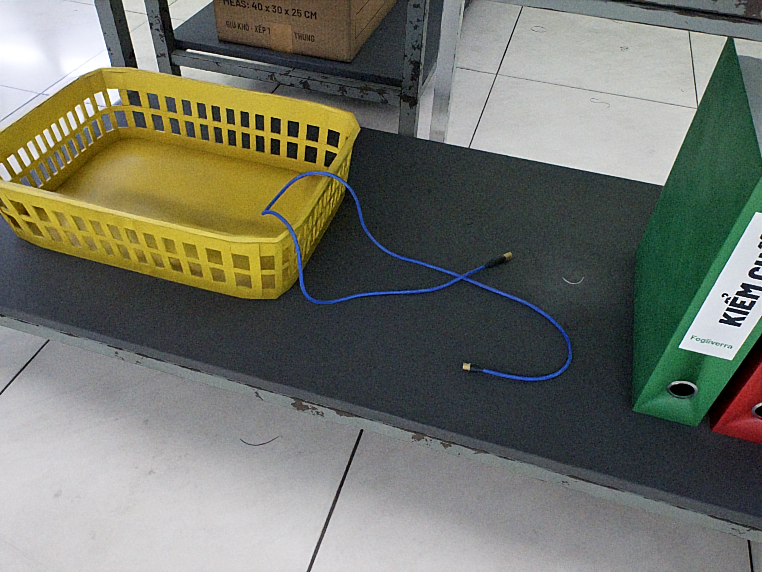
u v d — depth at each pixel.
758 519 0.631
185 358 0.747
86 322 0.780
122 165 1.015
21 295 0.808
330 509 0.790
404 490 0.810
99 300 0.807
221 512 0.780
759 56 1.792
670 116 1.528
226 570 0.731
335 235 0.916
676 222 0.720
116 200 0.950
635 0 0.354
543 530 0.779
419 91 1.253
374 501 0.798
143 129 1.060
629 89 1.619
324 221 0.895
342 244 0.902
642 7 0.357
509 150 1.392
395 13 1.505
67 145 0.973
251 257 0.750
